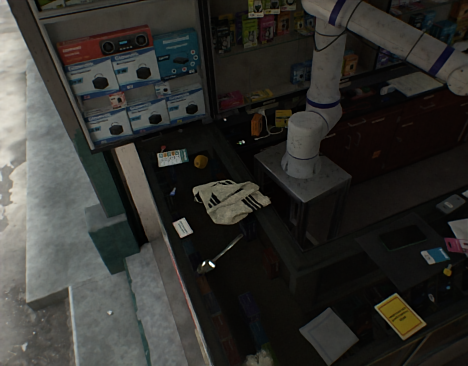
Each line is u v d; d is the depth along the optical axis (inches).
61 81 60.24
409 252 52.49
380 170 109.99
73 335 88.93
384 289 48.69
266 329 45.64
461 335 60.34
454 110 107.68
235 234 56.58
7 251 114.82
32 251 107.81
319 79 63.17
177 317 85.06
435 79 98.82
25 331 95.87
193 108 75.44
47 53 60.40
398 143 106.27
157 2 61.67
